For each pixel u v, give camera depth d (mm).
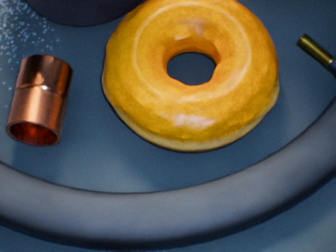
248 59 406
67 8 439
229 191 387
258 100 401
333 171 395
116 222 381
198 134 393
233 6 424
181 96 397
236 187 388
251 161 417
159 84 402
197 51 439
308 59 448
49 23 466
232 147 422
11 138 429
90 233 380
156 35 418
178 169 417
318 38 455
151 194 390
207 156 420
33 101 403
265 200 385
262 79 402
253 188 387
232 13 421
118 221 381
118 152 423
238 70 404
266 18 463
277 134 425
